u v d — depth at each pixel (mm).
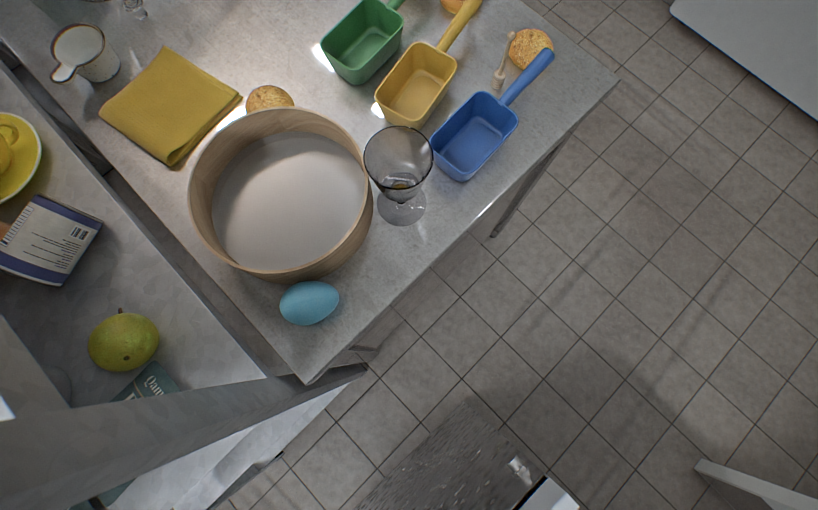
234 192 601
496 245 1520
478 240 1183
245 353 526
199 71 667
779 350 1435
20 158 579
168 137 628
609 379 1405
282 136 638
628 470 1334
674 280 1494
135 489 486
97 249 558
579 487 1321
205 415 320
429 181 631
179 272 562
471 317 1453
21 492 162
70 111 655
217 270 593
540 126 657
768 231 1544
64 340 528
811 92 1552
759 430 1369
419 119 597
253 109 624
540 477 528
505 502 545
